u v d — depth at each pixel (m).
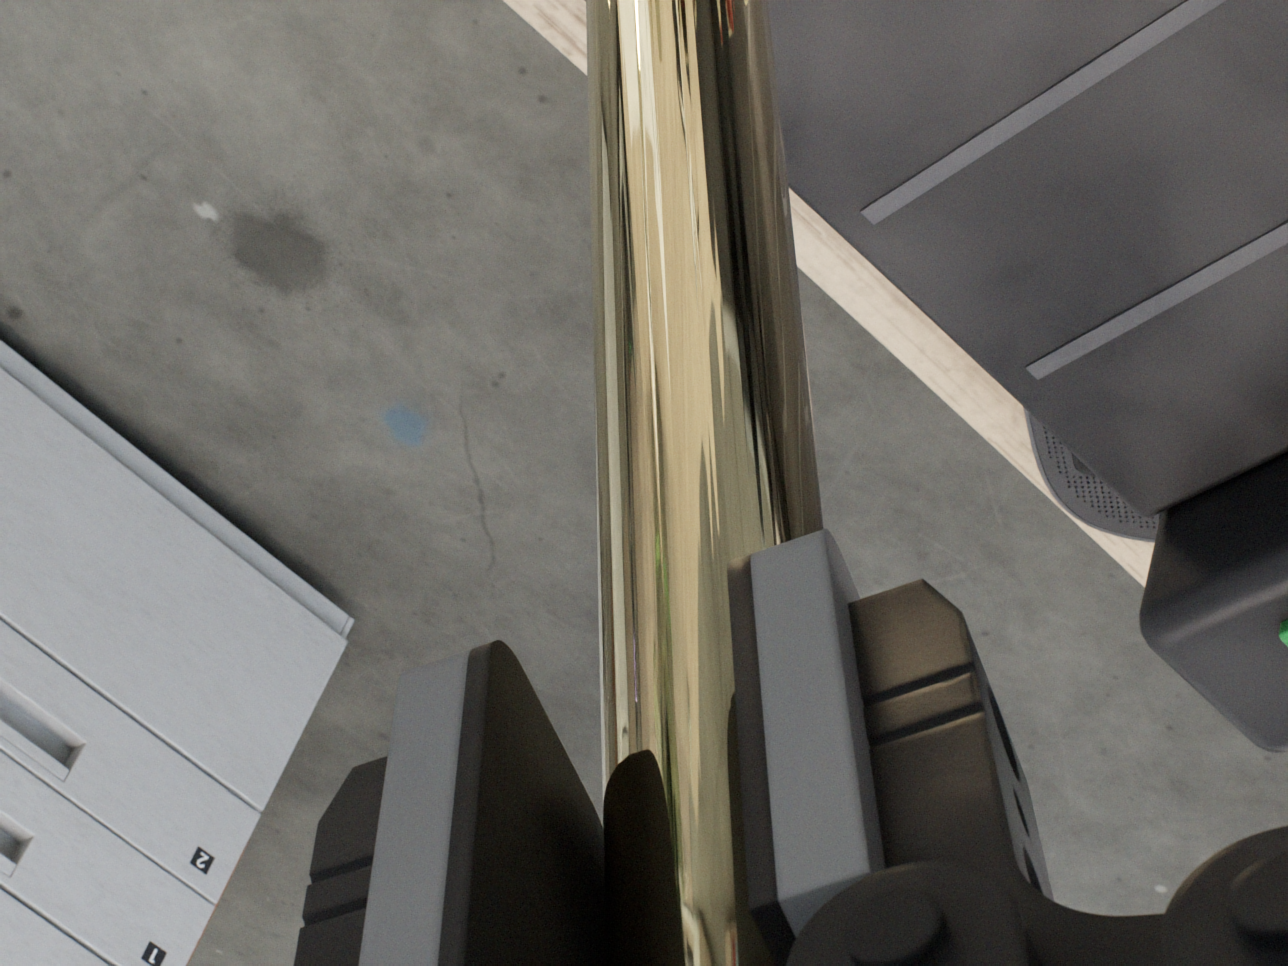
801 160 0.468
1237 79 0.421
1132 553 0.798
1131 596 2.222
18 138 2.241
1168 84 0.427
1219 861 0.109
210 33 2.066
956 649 0.140
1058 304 0.474
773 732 0.133
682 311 0.180
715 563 0.164
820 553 0.147
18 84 2.187
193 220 2.249
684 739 0.156
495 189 2.098
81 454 2.424
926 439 2.157
